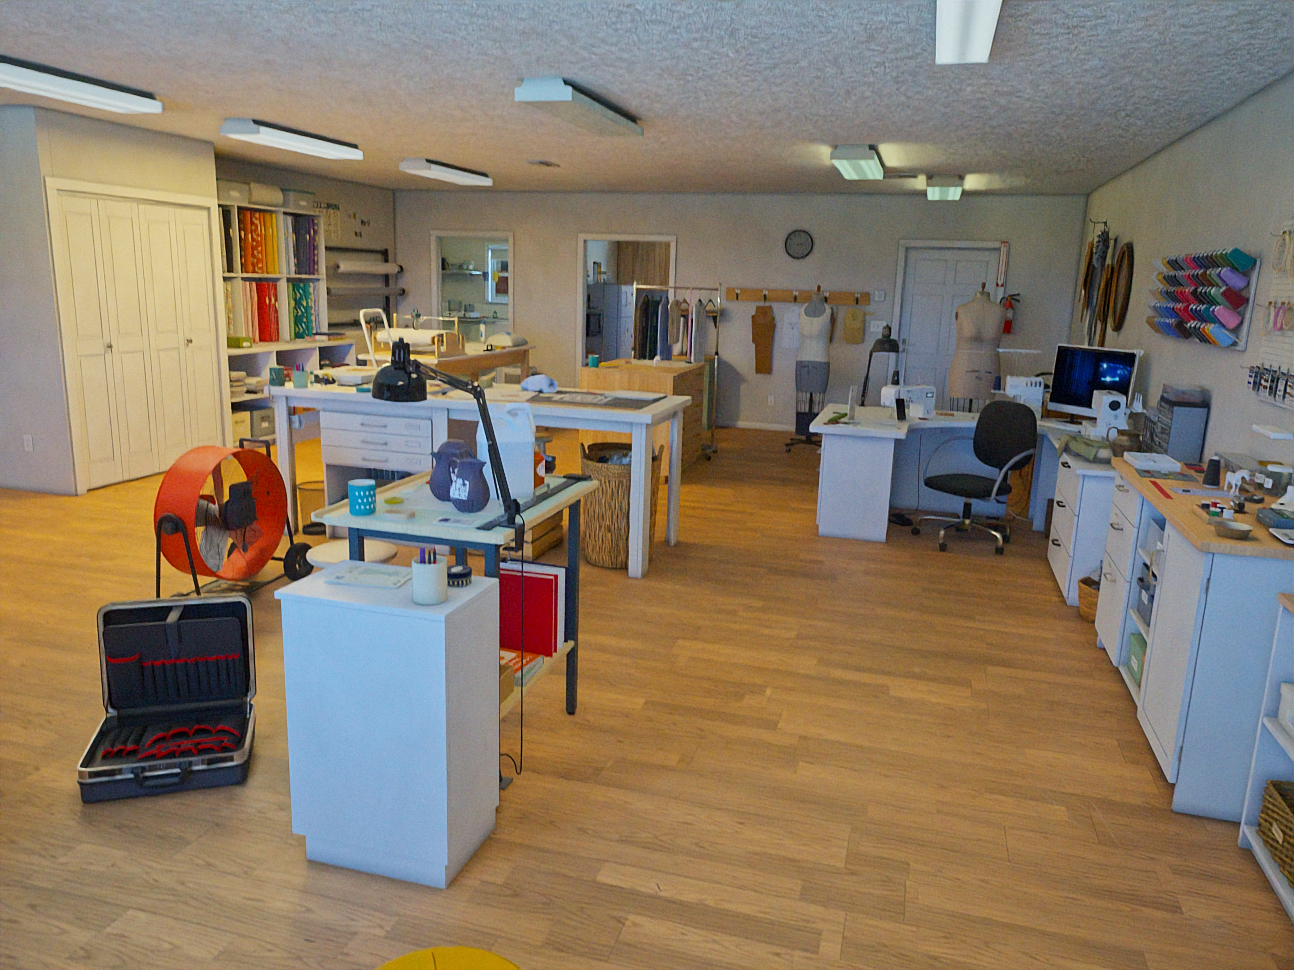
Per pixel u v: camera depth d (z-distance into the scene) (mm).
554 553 5677
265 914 2449
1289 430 3725
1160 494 3547
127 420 7080
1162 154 6363
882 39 3716
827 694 3856
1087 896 2634
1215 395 4698
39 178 6220
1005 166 7441
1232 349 4508
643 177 9084
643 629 4499
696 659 4165
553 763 3241
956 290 9963
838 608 4882
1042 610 4960
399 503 3008
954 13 3078
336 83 4984
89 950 2308
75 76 5036
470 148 7395
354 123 6337
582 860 2711
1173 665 3146
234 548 4954
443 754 2479
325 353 9936
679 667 4073
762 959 2343
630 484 5290
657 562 5566
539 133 6478
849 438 6092
